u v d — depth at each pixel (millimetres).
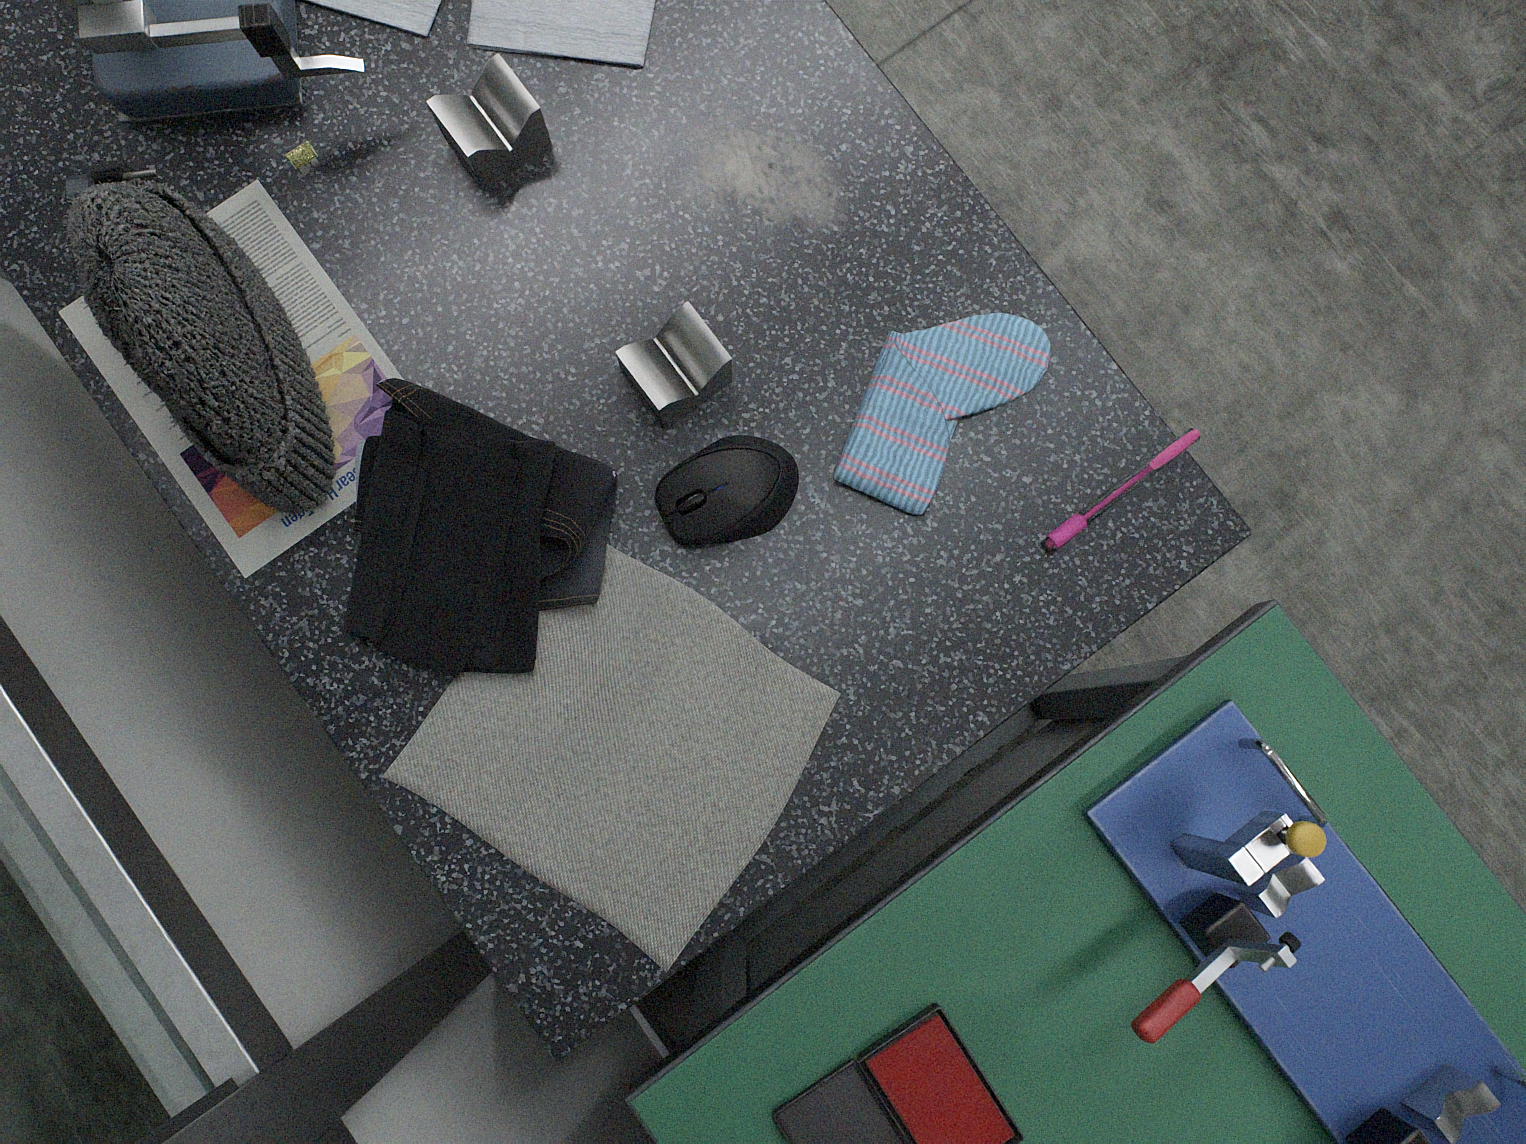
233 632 1106
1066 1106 822
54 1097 1534
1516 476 1666
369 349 800
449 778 764
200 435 739
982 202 820
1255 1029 811
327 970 816
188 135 818
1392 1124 781
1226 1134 822
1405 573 1646
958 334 800
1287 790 832
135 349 635
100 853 650
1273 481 1660
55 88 820
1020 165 1713
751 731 771
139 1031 638
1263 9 1749
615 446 794
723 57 830
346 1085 709
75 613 832
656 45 831
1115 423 801
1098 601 786
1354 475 1663
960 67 1731
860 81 830
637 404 798
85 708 754
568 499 753
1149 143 1720
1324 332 1688
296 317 802
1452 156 1724
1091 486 796
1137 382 1675
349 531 785
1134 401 804
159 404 793
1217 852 748
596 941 754
